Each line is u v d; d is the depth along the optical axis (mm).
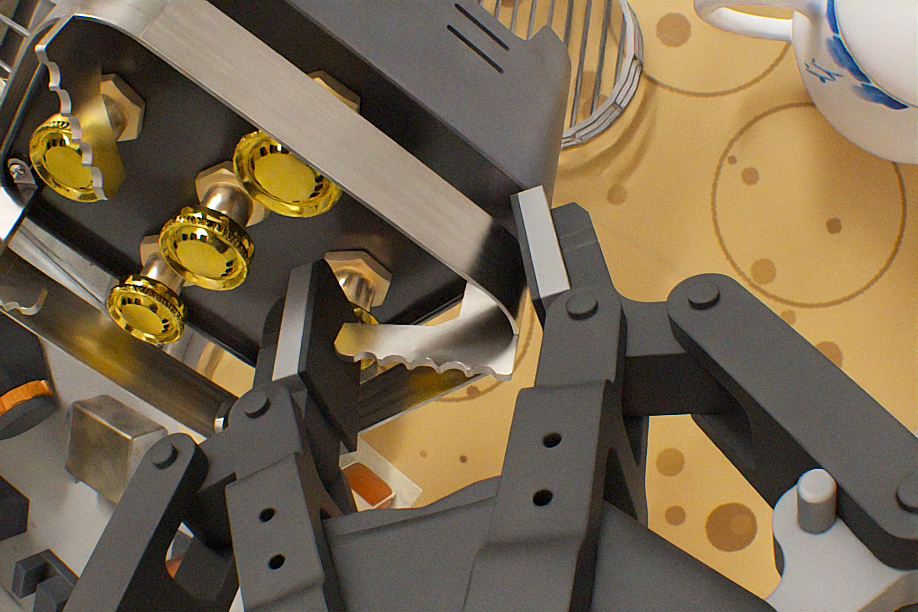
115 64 167
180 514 129
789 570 92
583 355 122
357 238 198
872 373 308
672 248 333
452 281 204
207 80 125
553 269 142
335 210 192
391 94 163
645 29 329
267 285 219
